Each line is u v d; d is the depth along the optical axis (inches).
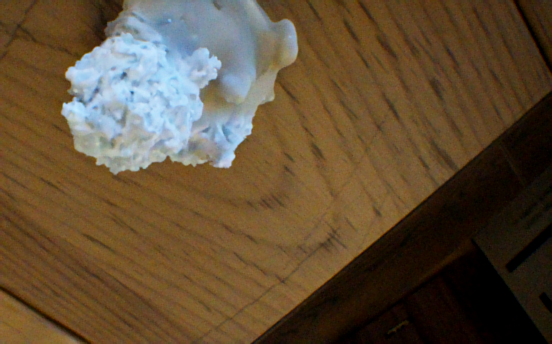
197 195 7.00
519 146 49.89
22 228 6.81
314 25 6.18
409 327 54.04
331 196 7.34
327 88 6.58
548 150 50.71
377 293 55.71
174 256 7.39
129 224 7.04
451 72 6.75
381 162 7.22
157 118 4.80
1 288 7.27
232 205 7.15
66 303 7.47
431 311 53.61
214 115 5.63
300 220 7.45
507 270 50.43
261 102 6.11
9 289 7.22
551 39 6.75
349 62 6.47
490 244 52.67
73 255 7.12
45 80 5.98
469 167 50.05
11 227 6.78
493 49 6.69
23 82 5.95
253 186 7.07
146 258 7.33
